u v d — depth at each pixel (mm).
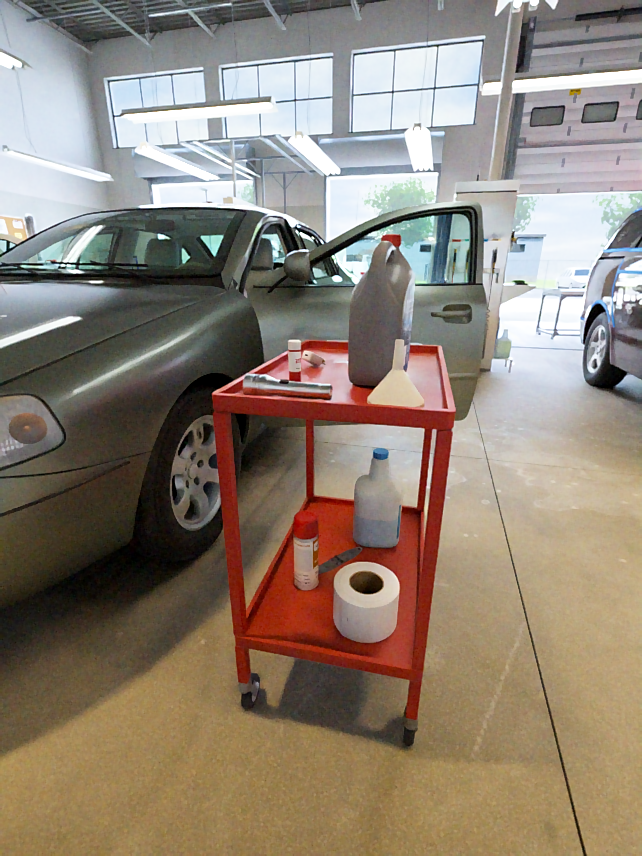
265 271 2949
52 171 9338
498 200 4124
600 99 7869
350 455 2513
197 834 815
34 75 8735
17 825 826
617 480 2239
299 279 1790
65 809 851
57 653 1197
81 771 916
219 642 1238
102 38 9613
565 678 1138
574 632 1285
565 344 6599
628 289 3387
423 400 759
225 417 750
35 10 8612
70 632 1267
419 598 797
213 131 9769
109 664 1165
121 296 1573
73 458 1001
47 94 9050
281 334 1912
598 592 1448
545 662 1184
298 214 9939
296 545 1066
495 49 8045
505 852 794
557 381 4305
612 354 3676
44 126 9055
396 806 861
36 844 799
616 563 1594
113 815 843
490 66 8150
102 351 1141
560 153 8290
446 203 2069
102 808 853
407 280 837
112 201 10946
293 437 2778
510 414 3277
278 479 2214
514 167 8545
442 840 810
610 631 1290
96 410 1045
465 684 1119
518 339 7058
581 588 1465
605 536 1758
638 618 1339
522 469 2355
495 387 4054
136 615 1332
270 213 2591
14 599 1005
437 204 2061
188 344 1378
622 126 7925
